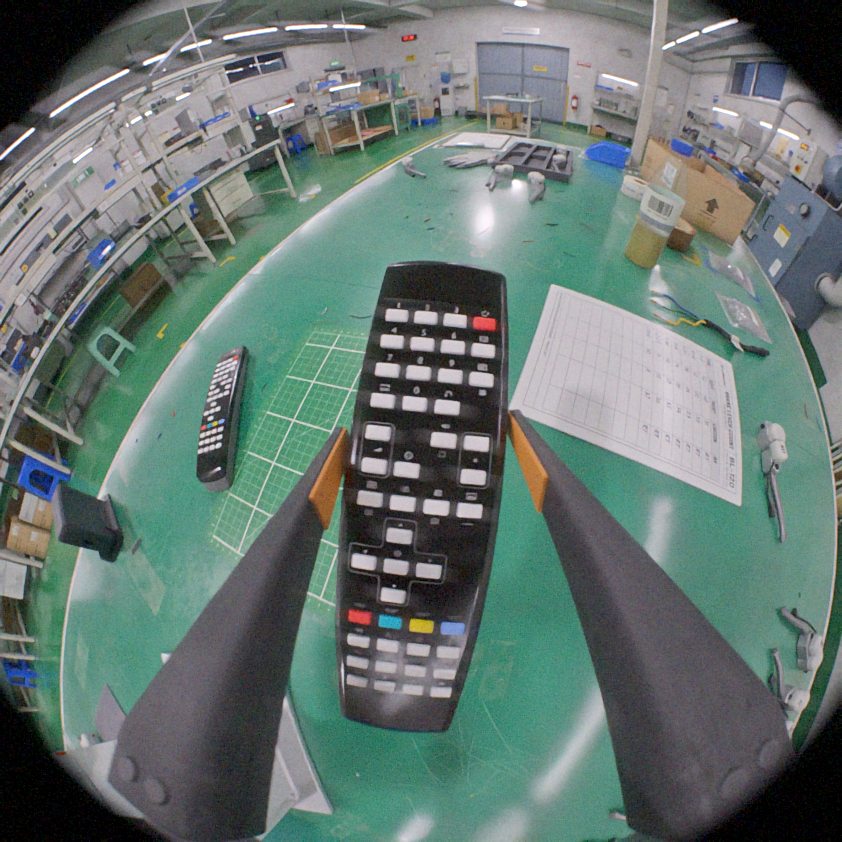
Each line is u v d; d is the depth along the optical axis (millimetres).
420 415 86
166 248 3025
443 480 83
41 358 856
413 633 76
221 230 2669
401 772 128
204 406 291
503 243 406
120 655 162
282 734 139
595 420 258
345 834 77
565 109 4199
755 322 285
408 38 3398
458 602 77
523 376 288
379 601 78
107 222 2119
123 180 1065
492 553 80
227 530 240
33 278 689
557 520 57
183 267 2371
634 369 279
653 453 234
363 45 3716
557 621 185
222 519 246
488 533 80
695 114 1935
